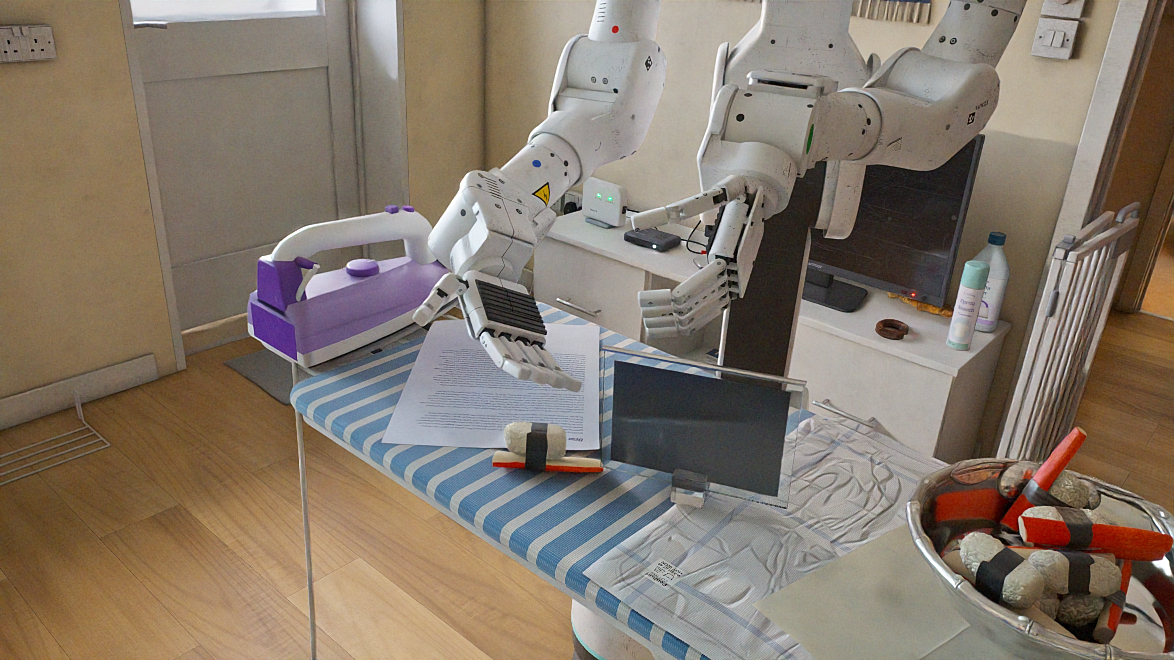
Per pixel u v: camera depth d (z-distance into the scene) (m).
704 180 0.862
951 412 2.179
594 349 1.058
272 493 2.258
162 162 2.846
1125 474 2.542
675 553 0.722
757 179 0.829
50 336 2.490
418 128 3.235
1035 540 0.656
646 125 1.190
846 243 2.364
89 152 2.417
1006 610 0.590
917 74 1.083
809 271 2.490
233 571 1.987
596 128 1.132
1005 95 2.198
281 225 3.243
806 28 1.143
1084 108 2.092
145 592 1.913
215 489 2.261
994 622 0.607
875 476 0.840
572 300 2.871
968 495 0.750
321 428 0.920
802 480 0.828
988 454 2.490
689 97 2.813
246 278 3.187
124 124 2.462
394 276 1.088
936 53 1.090
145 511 2.166
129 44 2.408
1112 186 3.598
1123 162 3.549
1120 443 2.701
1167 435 2.761
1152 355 3.304
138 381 2.715
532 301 0.933
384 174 3.315
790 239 1.289
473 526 0.782
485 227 0.921
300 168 3.229
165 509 2.177
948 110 1.031
